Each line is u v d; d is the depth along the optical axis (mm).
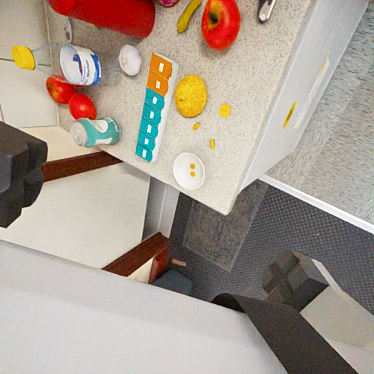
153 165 656
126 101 607
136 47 534
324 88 1049
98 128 594
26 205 63
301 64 554
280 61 424
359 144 1145
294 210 1430
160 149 622
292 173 1343
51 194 994
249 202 1536
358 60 1024
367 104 1070
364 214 1265
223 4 382
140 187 1506
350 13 724
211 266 1948
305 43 501
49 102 706
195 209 1762
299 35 410
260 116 478
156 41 508
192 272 2084
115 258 1675
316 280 73
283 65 425
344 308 71
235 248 1748
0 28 549
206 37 414
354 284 1457
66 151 838
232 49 450
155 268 2000
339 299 72
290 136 927
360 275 1416
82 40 590
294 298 77
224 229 1720
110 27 445
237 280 1883
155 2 477
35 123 702
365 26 974
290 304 79
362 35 988
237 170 550
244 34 432
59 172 836
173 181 648
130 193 1449
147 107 554
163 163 638
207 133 544
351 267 1420
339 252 1414
